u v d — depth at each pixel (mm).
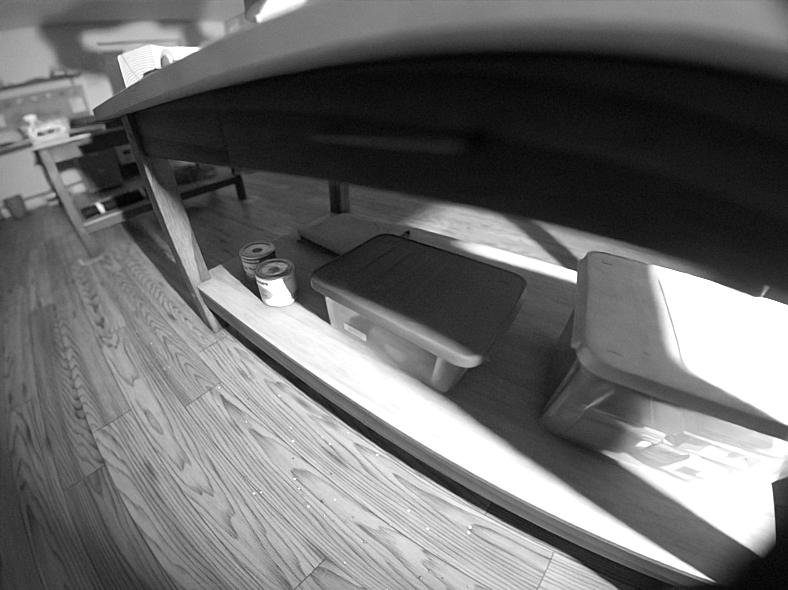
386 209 1949
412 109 192
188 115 411
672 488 249
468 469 370
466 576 343
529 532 390
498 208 186
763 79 64
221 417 710
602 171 132
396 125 206
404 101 193
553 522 288
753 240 86
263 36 172
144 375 839
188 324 1055
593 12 68
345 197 1298
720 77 72
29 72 2463
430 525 444
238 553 414
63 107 2889
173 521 465
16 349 925
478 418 446
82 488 505
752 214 83
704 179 96
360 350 617
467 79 158
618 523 239
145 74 466
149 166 663
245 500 516
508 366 534
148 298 1217
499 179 176
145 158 649
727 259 98
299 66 209
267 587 356
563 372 455
